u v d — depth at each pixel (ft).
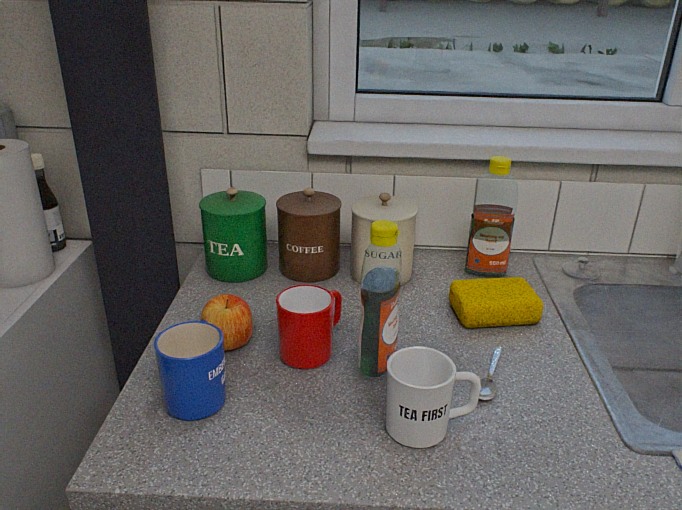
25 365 3.241
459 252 3.885
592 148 3.529
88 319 3.968
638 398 3.506
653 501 2.156
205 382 2.400
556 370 2.816
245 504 2.140
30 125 3.679
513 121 3.879
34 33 3.438
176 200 3.859
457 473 2.251
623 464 2.308
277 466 2.263
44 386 3.445
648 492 2.191
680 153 3.514
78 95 3.254
